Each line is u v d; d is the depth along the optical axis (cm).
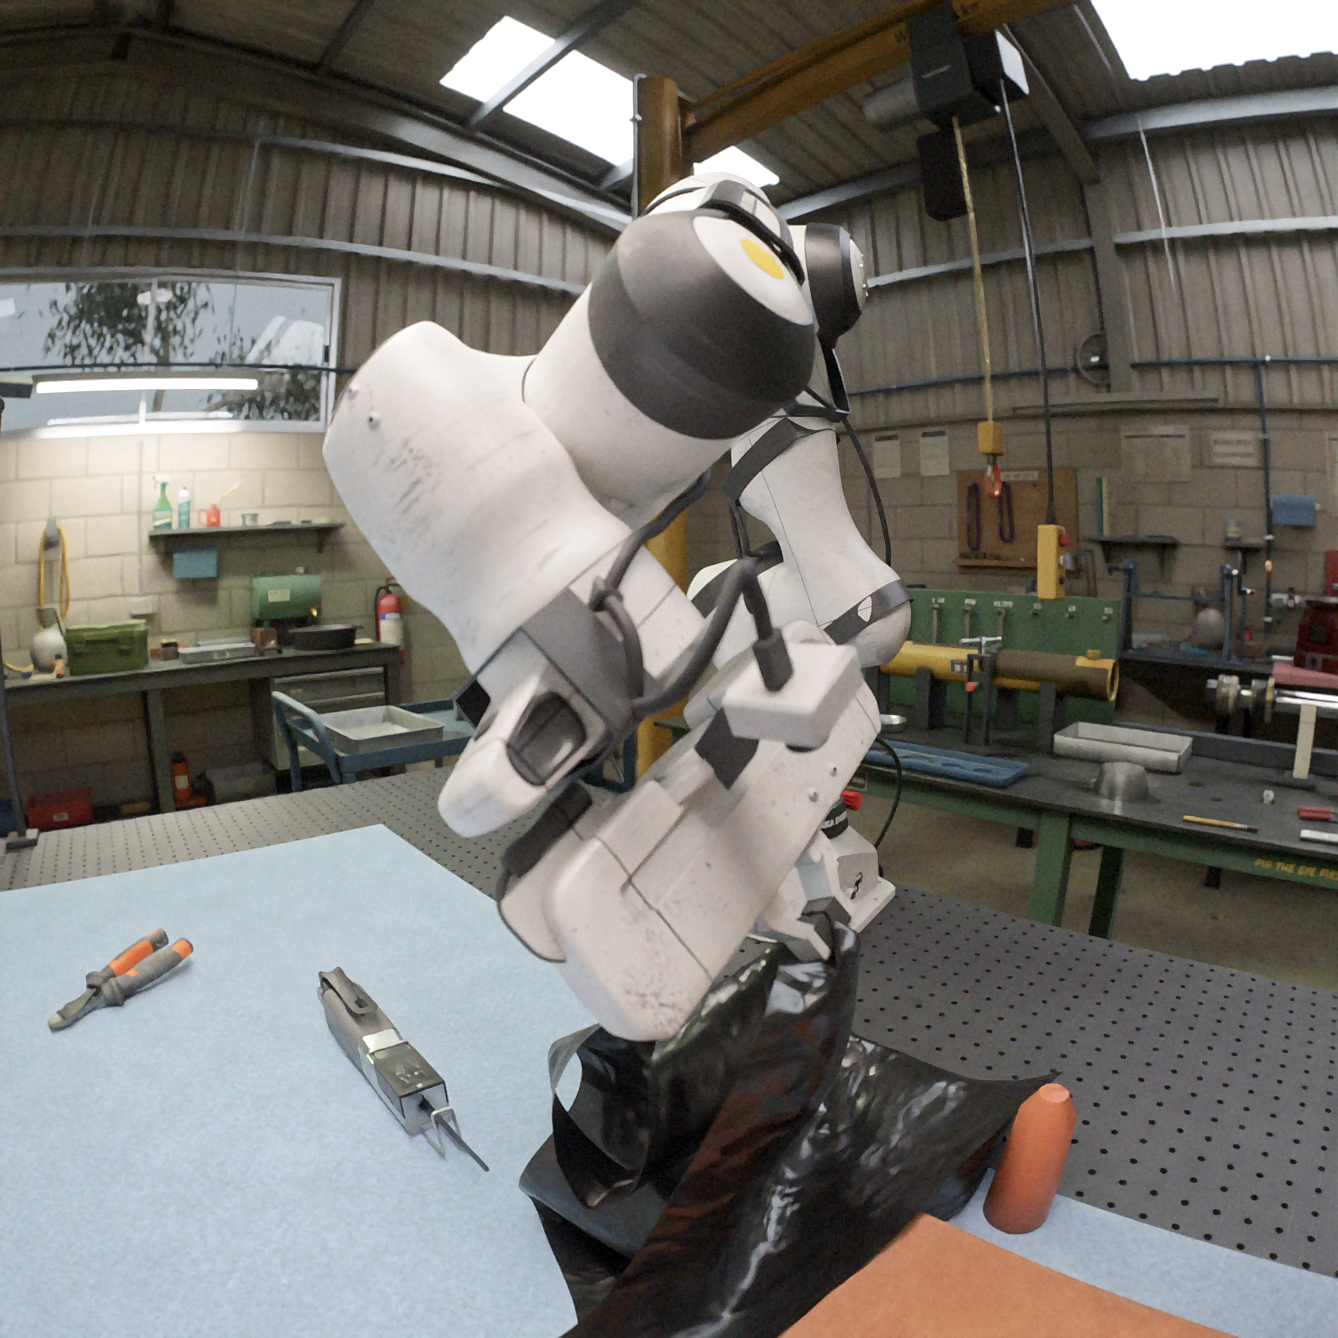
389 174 372.7
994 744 169.1
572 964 26.6
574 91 367.5
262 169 323.3
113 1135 38.7
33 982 55.4
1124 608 280.3
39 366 262.4
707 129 227.7
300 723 200.5
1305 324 247.8
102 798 311.8
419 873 95.4
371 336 387.2
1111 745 144.9
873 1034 59.1
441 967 71.2
